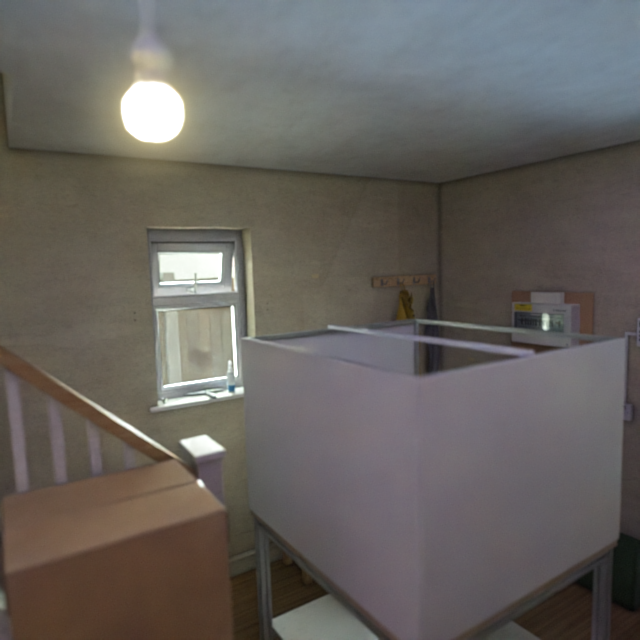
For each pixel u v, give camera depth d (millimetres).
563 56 1499
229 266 3157
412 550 1354
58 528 1277
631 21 1288
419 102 1888
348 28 1282
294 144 2466
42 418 2495
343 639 2215
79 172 2504
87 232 2543
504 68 1580
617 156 2703
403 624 1412
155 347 2885
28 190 2394
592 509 1789
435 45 1398
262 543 2250
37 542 1213
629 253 2694
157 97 639
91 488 1513
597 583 1939
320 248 3281
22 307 2416
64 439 2555
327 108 1924
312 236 3243
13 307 2396
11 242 2373
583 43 1412
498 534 1505
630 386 2747
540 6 1199
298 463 1844
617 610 2675
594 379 1734
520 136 2448
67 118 1935
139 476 1591
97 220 2564
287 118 2035
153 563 1259
